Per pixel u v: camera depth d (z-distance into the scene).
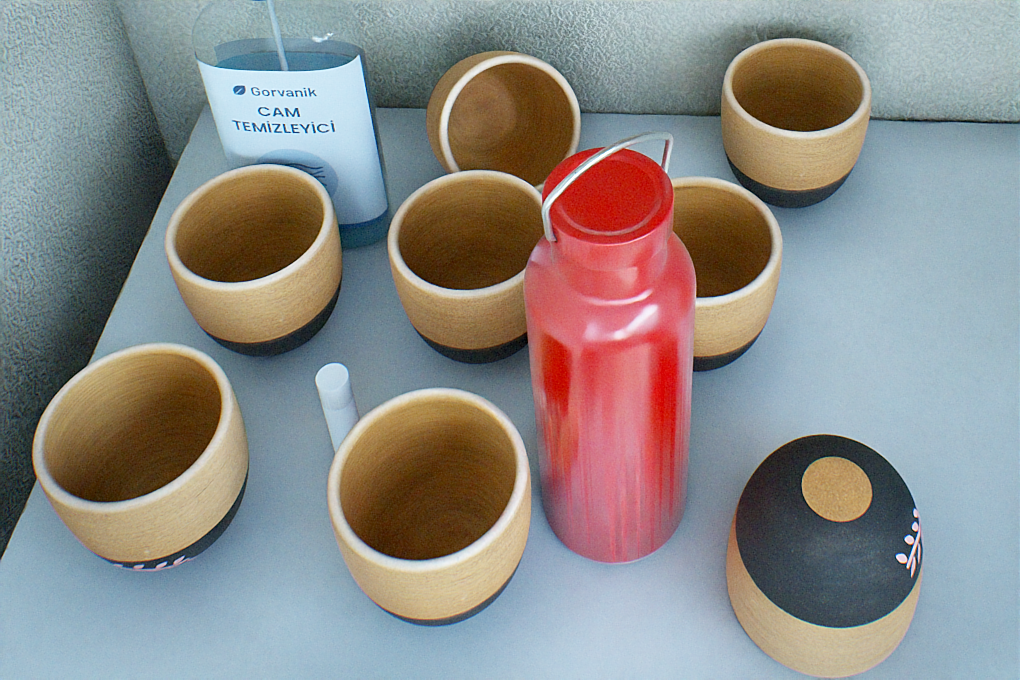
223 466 0.565
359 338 0.703
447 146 0.724
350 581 0.594
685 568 0.597
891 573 0.525
